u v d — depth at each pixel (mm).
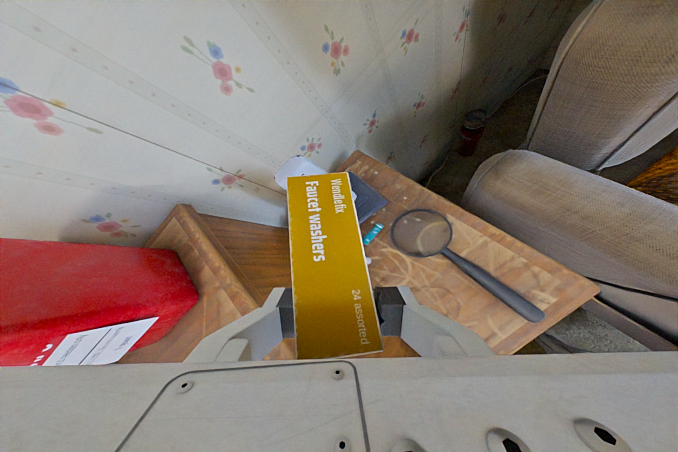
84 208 239
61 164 202
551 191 278
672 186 291
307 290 79
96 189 233
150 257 232
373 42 314
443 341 60
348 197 97
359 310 77
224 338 62
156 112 218
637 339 459
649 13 170
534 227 338
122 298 179
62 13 148
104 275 185
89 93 182
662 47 171
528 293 279
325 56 285
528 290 280
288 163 232
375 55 332
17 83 157
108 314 165
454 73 505
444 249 319
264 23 221
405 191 368
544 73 838
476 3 387
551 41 735
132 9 165
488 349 57
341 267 83
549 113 278
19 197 200
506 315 284
